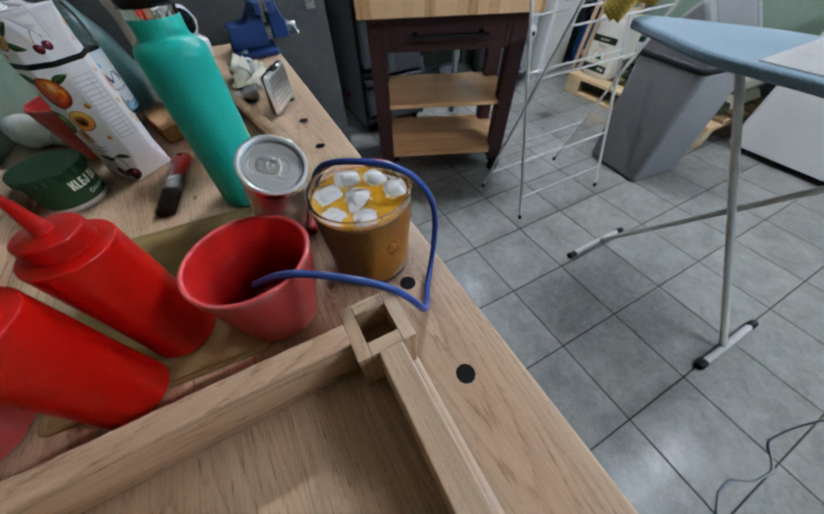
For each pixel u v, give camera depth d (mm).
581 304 1288
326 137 570
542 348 1167
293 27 908
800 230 1529
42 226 189
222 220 423
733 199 938
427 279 339
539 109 2487
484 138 1820
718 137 2127
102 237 211
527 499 218
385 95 1513
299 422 235
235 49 879
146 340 262
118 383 230
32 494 167
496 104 1593
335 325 313
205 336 301
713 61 761
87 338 211
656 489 881
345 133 1527
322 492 207
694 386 1063
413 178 290
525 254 1478
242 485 211
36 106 488
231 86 749
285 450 224
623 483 892
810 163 1729
